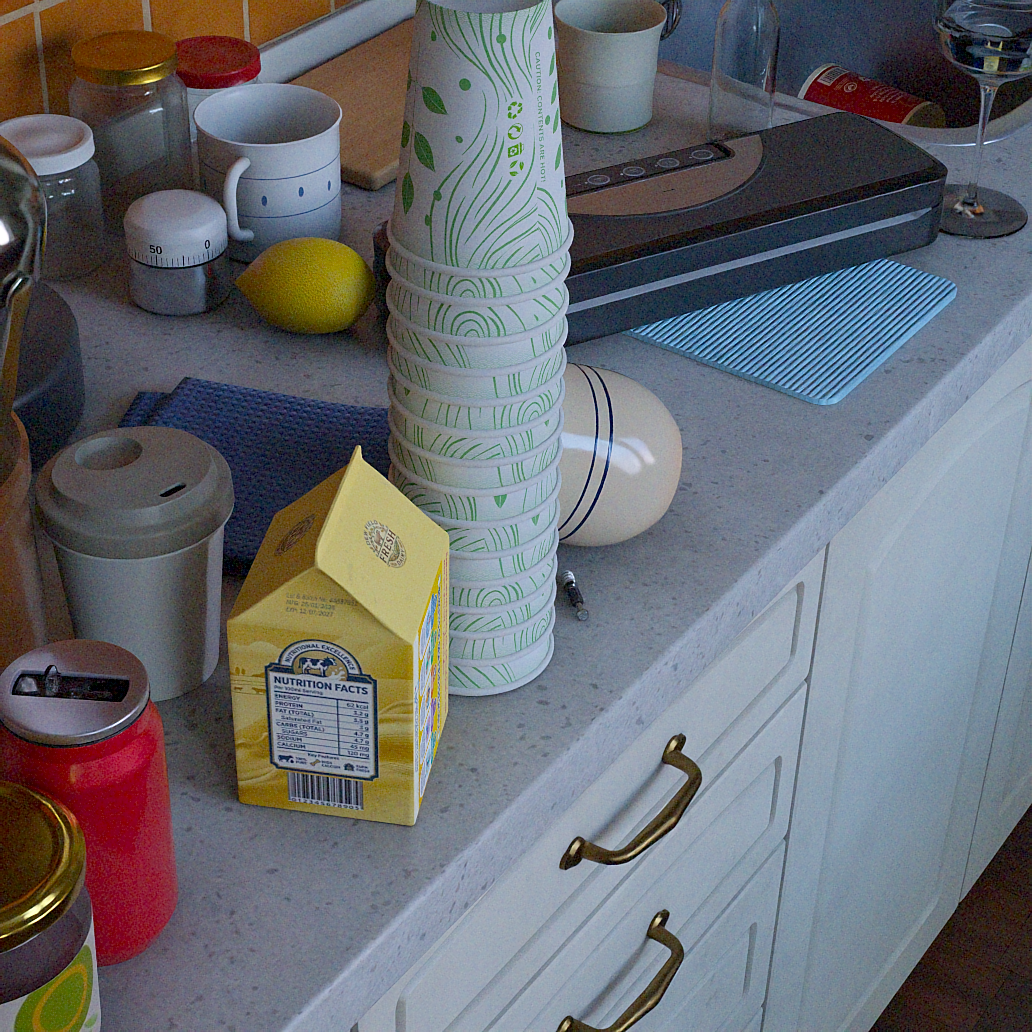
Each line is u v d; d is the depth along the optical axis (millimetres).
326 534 862
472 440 920
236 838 920
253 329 1277
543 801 966
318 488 924
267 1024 834
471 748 972
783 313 1302
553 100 856
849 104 1837
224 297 1299
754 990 1428
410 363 913
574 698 1003
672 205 1300
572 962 1124
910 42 1891
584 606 1061
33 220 763
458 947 993
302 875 902
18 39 1344
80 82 1405
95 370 1234
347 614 868
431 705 936
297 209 1323
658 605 1064
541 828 974
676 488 1077
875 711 1439
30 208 762
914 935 1768
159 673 982
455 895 921
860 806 1490
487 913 1007
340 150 1451
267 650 883
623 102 1500
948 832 1754
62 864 749
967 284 1347
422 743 922
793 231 1305
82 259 1344
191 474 948
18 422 882
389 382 944
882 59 1914
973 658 1612
